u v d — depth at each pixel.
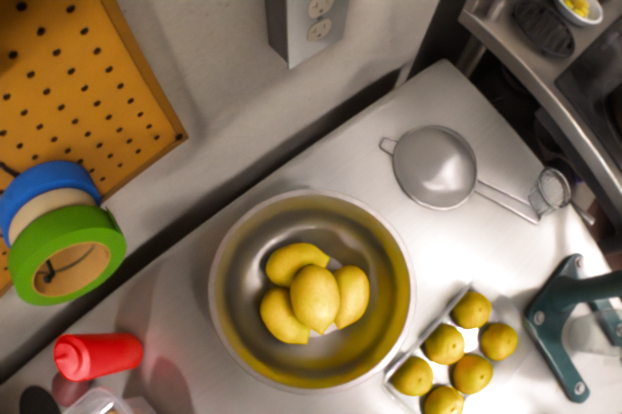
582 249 0.525
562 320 0.476
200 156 0.529
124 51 0.255
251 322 0.474
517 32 0.552
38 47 0.189
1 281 0.346
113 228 0.278
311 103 0.626
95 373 0.345
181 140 0.414
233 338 0.428
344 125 0.582
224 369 0.479
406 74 0.808
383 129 0.577
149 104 0.330
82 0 0.187
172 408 0.460
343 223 0.497
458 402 0.427
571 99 0.511
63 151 0.290
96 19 0.209
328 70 0.564
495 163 0.565
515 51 0.538
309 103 0.621
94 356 0.343
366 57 0.608
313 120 0.693
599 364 0.468
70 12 0.188
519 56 0.535
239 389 0.472
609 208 0.583
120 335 0.446
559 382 0.464
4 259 0.325
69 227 0.238
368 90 0.744
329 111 0.706
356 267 0.477
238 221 0.452
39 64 0.201
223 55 0.380
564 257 0.522
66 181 0.269
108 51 0.243
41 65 0.203
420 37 0.674
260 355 0.445
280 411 0.464
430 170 0.559
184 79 0.371
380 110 0.586
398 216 0.539
